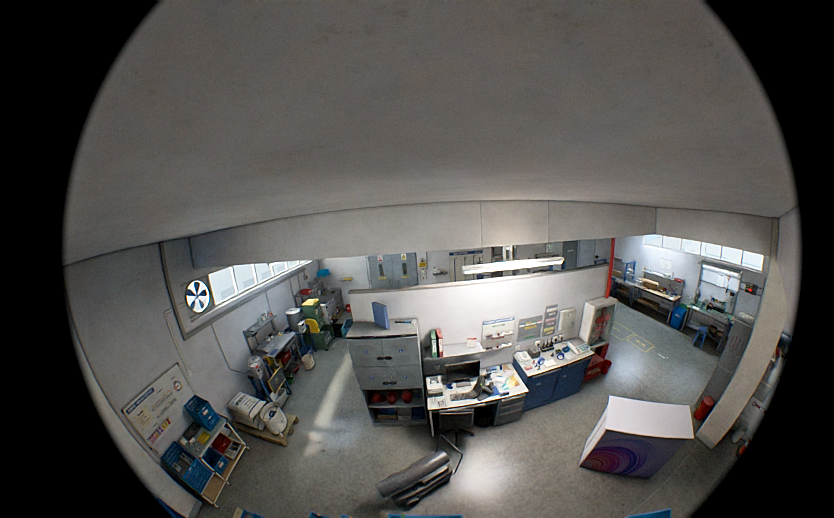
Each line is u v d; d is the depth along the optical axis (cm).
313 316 463.2
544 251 747.9
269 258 205.6
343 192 87.9
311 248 208.7
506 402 240.3
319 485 140.0
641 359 284.5
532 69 13.7
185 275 175.3
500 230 222.1
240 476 100.4
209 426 114.8
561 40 9.0
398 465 192.2
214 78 7.3
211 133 14.4
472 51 12.3
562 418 231.7
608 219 232.6
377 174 60.0
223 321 244.6
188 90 6.4
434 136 33.0
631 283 523.8
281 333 388.5
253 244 200.9
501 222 220.8
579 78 13.3
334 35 8.9
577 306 300.6
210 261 196.7
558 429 213.9
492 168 60.2
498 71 14.8
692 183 38.9
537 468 160.9
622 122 19.4
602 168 49.0
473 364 268.4
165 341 114.9
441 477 158.5
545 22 7.7
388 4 7.0
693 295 296.2
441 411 210.1
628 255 580.0
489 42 11.0
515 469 168.6
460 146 39.0
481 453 205.1
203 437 94.2
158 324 110.0
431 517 56.6
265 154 27.3
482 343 292.0
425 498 142.0
